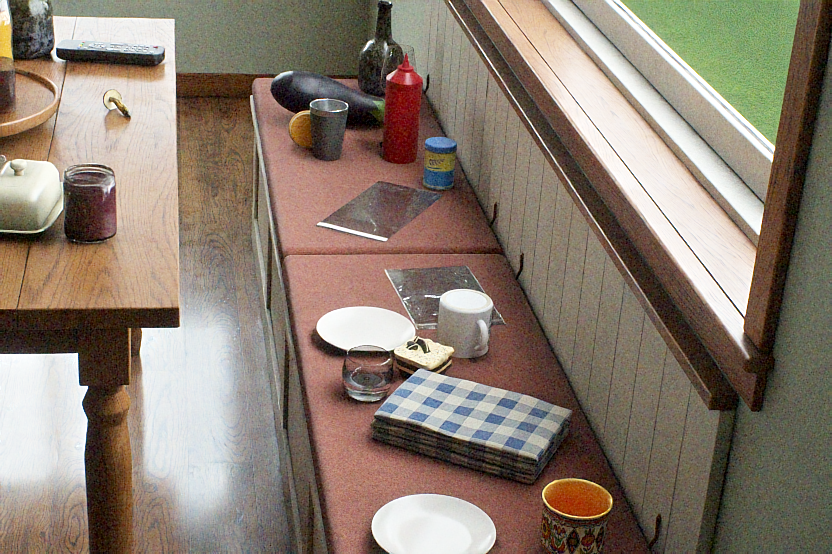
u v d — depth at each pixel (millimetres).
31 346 1946
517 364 2418
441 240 2861
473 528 1969
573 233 2369
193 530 2716
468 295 2445
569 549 1899
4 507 2743
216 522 2744
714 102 2193
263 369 3288
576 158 2382
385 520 1967
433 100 3625
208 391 3184
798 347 1572
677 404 1886
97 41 2781
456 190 3107
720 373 1780
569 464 2147
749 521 1709
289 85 3350
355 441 2167
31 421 3026
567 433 2211
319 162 3206
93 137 2383
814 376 1533
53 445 2948
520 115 2659
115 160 2296
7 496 2776
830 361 1495
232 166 4413
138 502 2786
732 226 1971
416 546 1926
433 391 2220
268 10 4904
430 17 3658
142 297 1868
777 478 1629
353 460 2120
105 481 2043
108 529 2078
